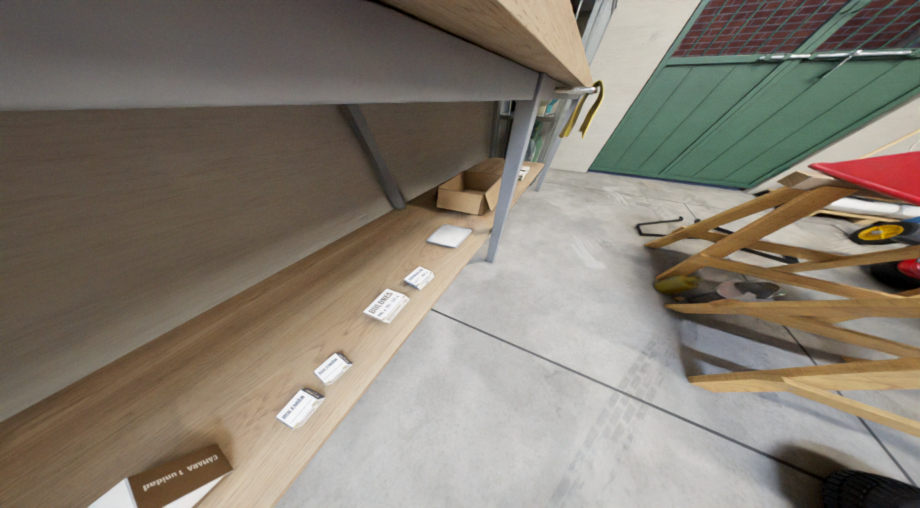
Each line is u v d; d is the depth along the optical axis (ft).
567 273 2.837
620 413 1.582
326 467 1.334
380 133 2.090
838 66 3.392
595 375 1.797
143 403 0.981
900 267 2.670
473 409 1.591
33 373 0.987
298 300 1.481
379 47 0.264
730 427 1.523
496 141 4.930
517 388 1.709
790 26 7.034
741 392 1.706
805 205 1.654
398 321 1.353
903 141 3.704
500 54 0.545
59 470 0.805
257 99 0.190
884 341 1.460
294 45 0.195
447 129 3.100
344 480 1.290
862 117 3.728
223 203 1.301
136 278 1.131
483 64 0.489
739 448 1.432
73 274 0.961
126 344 1.210
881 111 3.574
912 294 1.773
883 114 3.597
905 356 1.492
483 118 4.003
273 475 0.801
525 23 0.328
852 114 3.743
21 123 0.739
